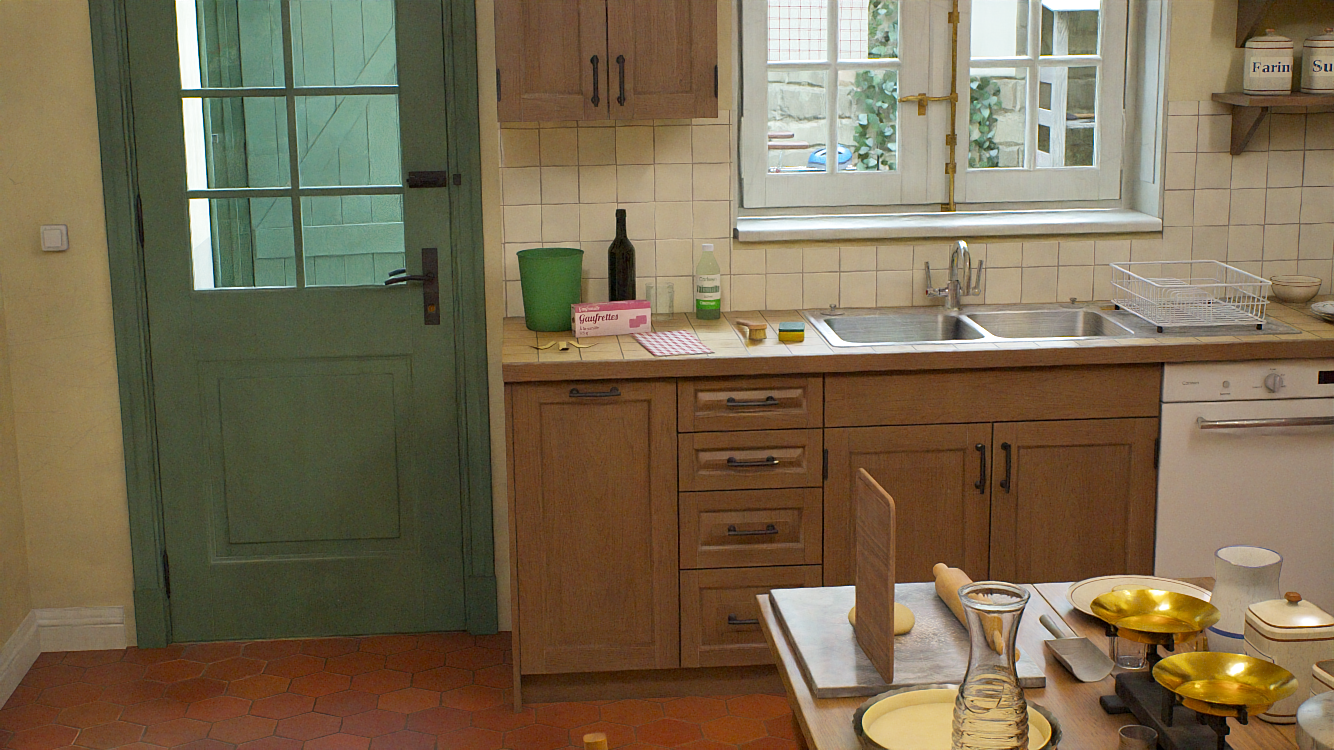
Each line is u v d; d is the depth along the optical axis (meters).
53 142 4.705
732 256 4.905
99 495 4.910
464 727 4.423
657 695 4.588
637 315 4.633
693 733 4.368
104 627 4.969
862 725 2.498
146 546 4.939
